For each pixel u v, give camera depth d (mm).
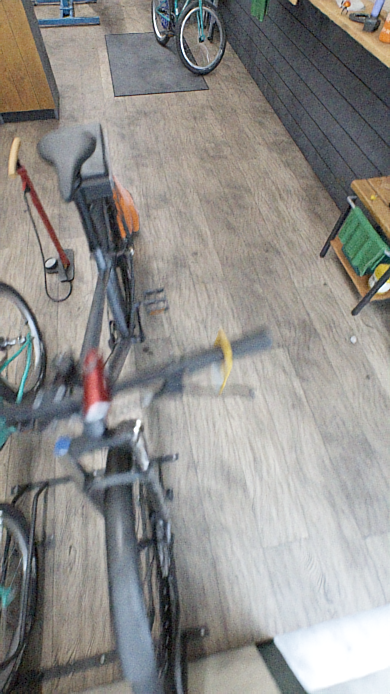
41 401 378
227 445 1286
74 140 750
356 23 1359
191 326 1576
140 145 2397
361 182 1442
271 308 1639
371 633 996
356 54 1688
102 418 535
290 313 1624
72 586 1049
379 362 1488
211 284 1715
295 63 2259
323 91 2006
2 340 1212
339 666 957
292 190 2143
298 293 1692
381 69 1547
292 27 2223
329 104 1969
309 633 995
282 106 2536
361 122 1732
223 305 1645
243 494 1196
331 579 1068
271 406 1372
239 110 2691
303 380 1436
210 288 1701
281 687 754
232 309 1632
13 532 995
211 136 2475
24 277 1722
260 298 1671
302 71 2192
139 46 3351
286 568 1082
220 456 1264
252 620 1012
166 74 3016
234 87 2907
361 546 1117
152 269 1764
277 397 1394
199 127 2541
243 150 2381
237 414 1352
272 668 842
